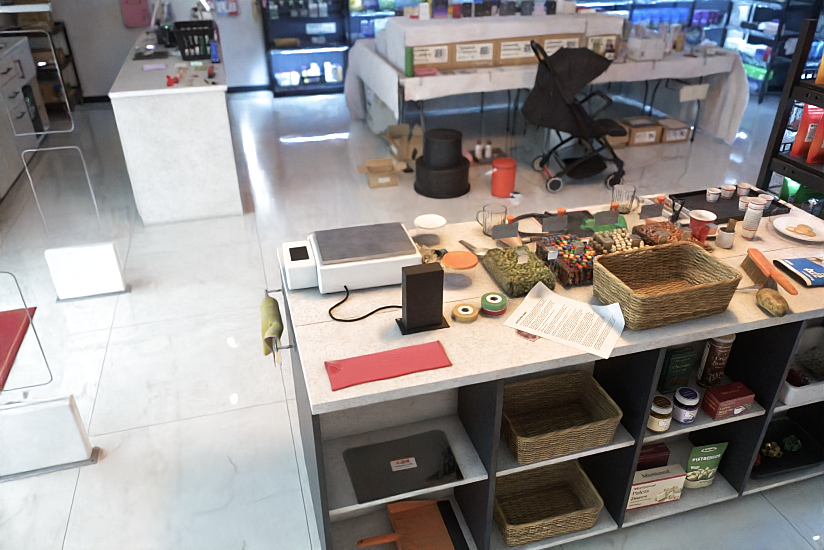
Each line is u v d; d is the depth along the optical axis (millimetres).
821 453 2265
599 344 1586
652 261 1810
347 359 1535
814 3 6422
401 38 4784
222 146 4127
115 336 3140
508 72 4885
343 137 5917
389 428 1915
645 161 5306
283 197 4670
